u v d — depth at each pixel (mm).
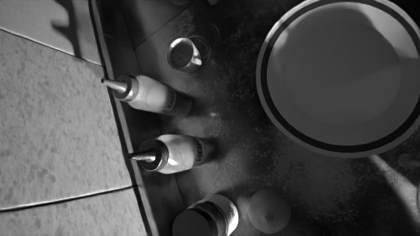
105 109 414
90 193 307
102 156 357
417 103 274
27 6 356
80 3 501
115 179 357
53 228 240
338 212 315
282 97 370
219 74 441
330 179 327
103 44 468
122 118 410
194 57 415
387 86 302
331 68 343
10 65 286
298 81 365
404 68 292
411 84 283
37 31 354
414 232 256
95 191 315
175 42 442
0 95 257
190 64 422
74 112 350
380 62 310
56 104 327
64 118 328
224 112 425
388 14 305
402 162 269
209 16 472
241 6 440
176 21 512
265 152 380
